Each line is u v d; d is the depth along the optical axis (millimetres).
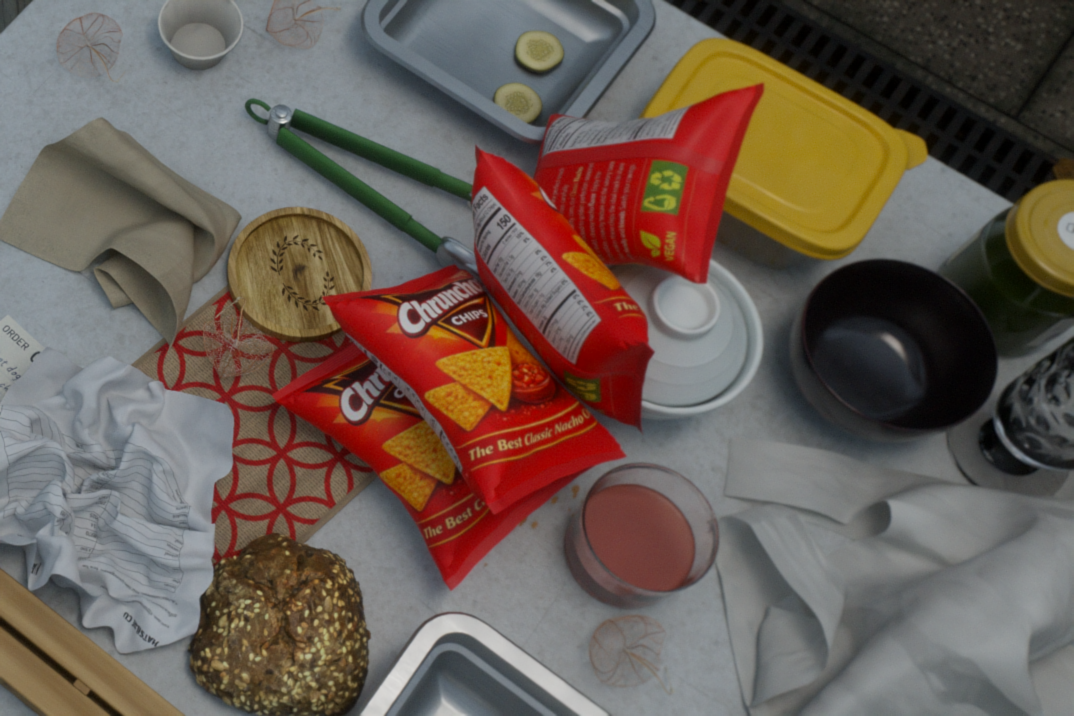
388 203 1127
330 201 1156
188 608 1011
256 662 986
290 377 1096
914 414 1072
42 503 1014
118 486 1049
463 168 1168
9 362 1101
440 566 1003
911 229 1151
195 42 1209
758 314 1123
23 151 1171
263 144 1175
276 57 1206
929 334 1083
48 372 1081
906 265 1063
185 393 1080
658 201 988
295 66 1203
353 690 992
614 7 1199
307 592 994
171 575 1027
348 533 1055
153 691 979
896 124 2050
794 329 1056
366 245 1142
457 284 1019
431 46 1210
